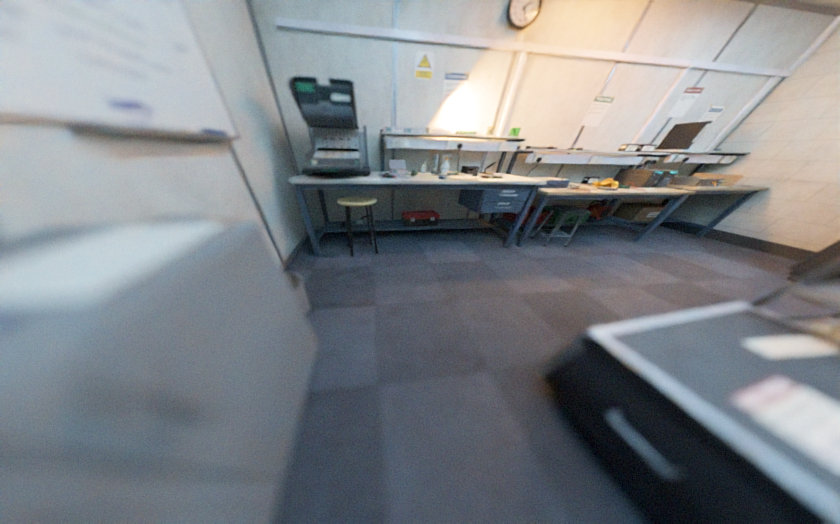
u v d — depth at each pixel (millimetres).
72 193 484
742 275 1677
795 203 1943
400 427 700
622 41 1629
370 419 719
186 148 796
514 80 1687
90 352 193
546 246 2123
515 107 1836
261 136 1369
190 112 806
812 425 396
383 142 1831
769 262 1903
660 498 484
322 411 738
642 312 1248
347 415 728
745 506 370
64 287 251
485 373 879
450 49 1532
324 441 662
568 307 1275
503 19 1465
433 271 1626
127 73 598
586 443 672
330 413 733
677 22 1596
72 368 182
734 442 374
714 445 397
